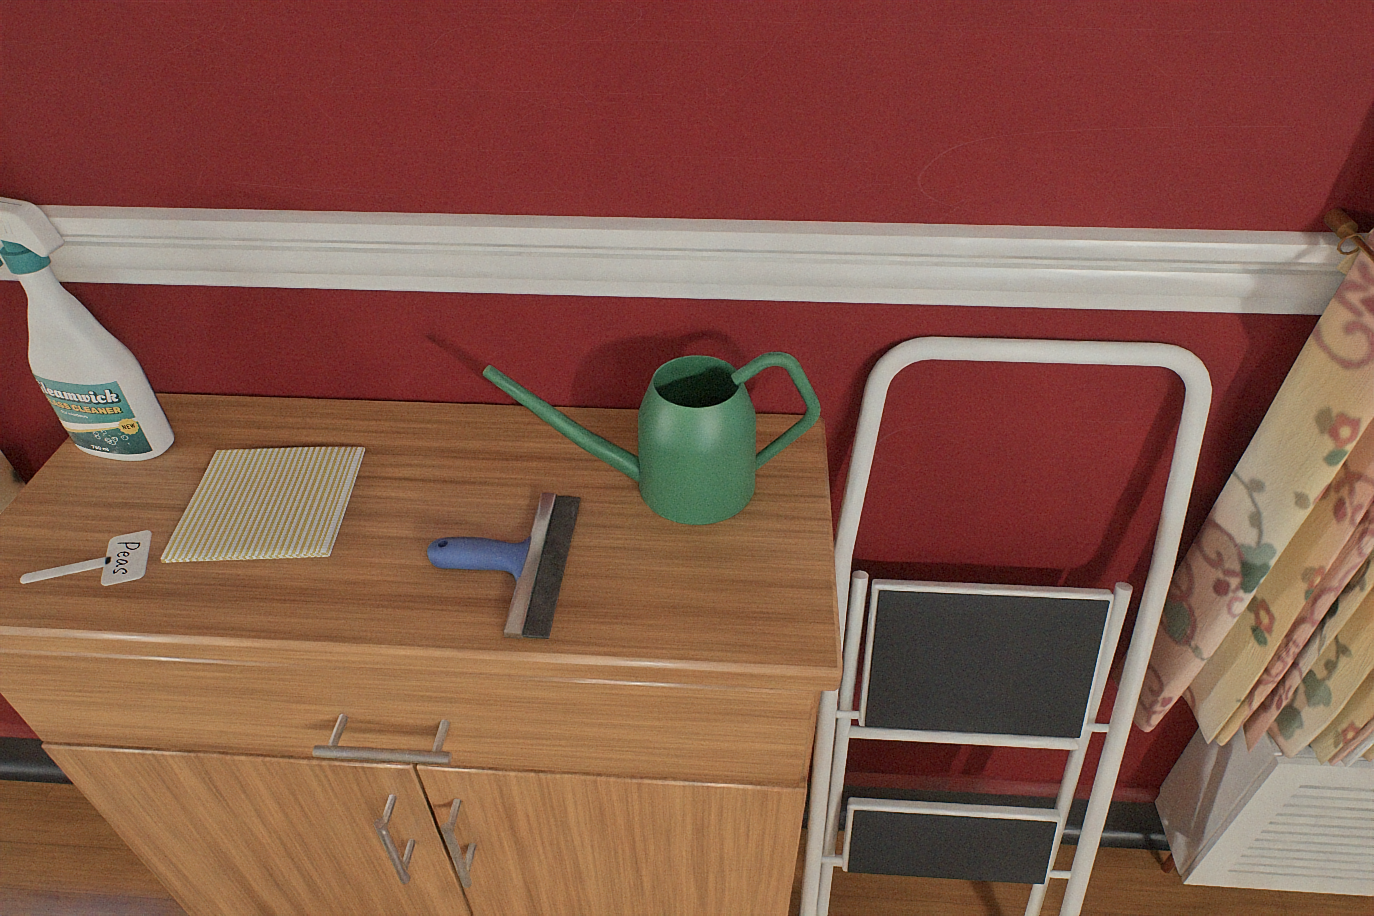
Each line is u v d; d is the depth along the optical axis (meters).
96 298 0.950
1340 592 0.971
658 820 0.944
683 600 0.790
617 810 0.936
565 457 0.932
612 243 0.840
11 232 0.780
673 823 0.946
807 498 0.883
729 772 0.872
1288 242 0.800
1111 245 0.808
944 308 0.888
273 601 0.794
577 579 0.809
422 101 0.789
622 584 0.804
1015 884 1.448
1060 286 0.840
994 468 1.018
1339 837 1.223
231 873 1.105
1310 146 0.762
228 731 0.886
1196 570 1.018
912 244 0.820
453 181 0.836
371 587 0.805
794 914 1.417
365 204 0.858
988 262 0.840
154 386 1.024
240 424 0.978
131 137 0.830
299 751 0.902
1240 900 1.425
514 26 0.743
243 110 0.806
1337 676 1.032
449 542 0.812
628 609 0.783
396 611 0.784
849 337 0.918
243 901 1.159
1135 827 1.496
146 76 0.792
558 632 0.766
